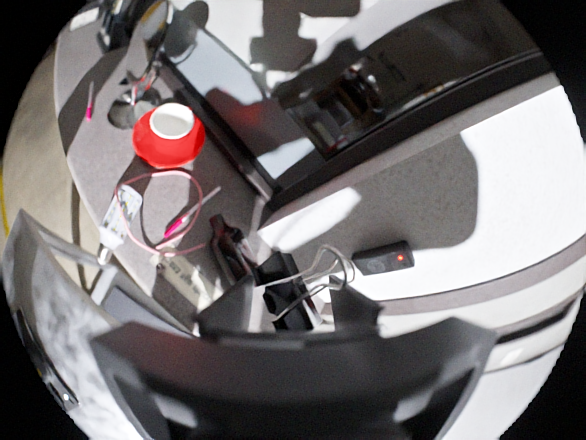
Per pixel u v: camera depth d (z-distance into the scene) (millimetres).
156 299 237
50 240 148
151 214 270
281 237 370
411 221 214
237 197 394
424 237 216
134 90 223
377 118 2073
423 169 169
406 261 232
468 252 186
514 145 85
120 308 592
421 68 1691
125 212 207
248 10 225
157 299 238
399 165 182
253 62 318
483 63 983
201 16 250
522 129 68
